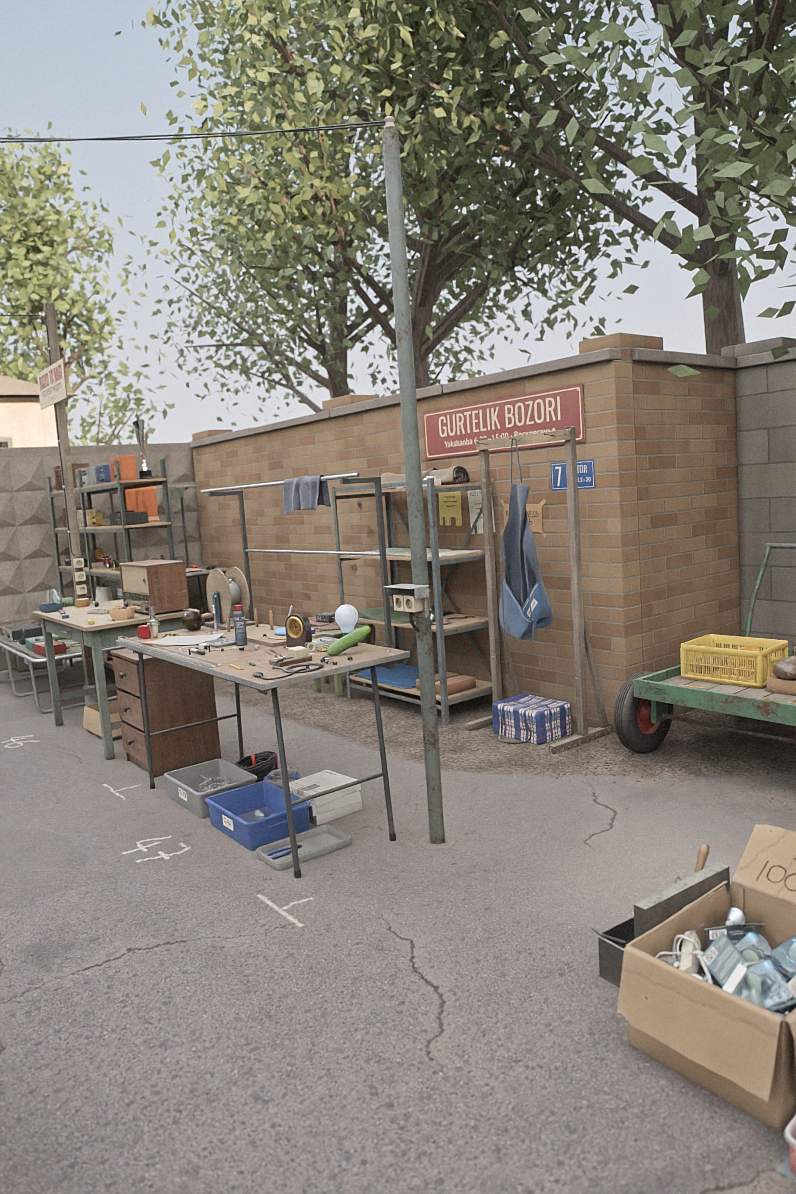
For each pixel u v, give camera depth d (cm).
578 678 418.0
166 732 398.6
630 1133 165.2
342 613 326.4
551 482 447.2
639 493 423.0
